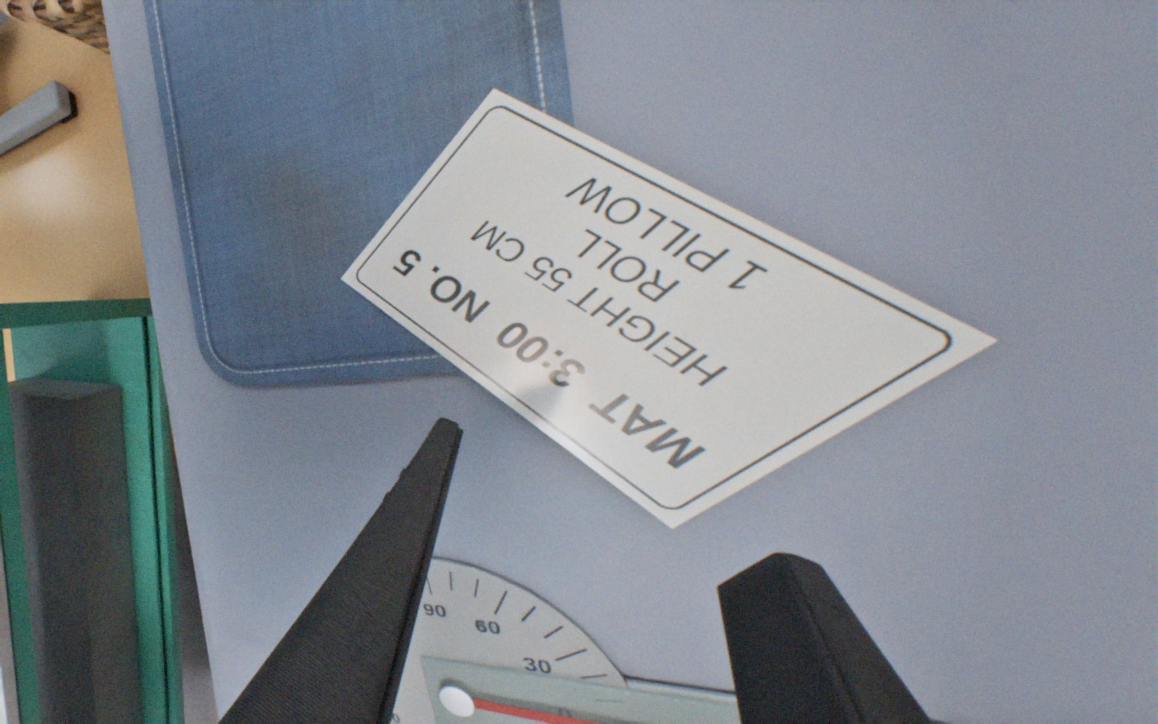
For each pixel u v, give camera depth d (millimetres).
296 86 169
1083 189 92
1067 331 94
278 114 174
